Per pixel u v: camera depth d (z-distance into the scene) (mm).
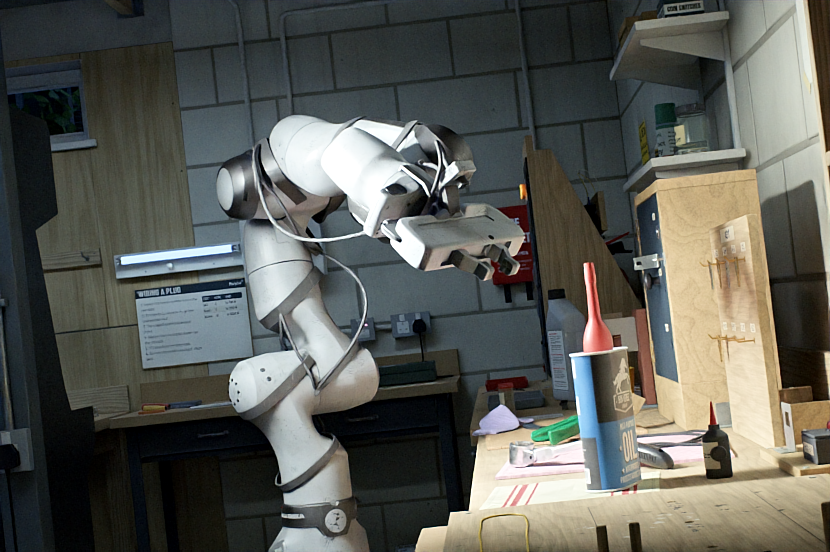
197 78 5584
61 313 5588
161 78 5592
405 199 1882
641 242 2733
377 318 5526
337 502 2341
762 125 2807
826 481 1497
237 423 5080
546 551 1261
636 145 5053
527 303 5497
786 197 2667
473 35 5534
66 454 3672
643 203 2622
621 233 5487
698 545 1209
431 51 5542
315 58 5564
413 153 2023
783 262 2752
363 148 1953
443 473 5498
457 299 5512
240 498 5535
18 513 3037
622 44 3535
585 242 3678
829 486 1460
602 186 5495
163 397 5541
